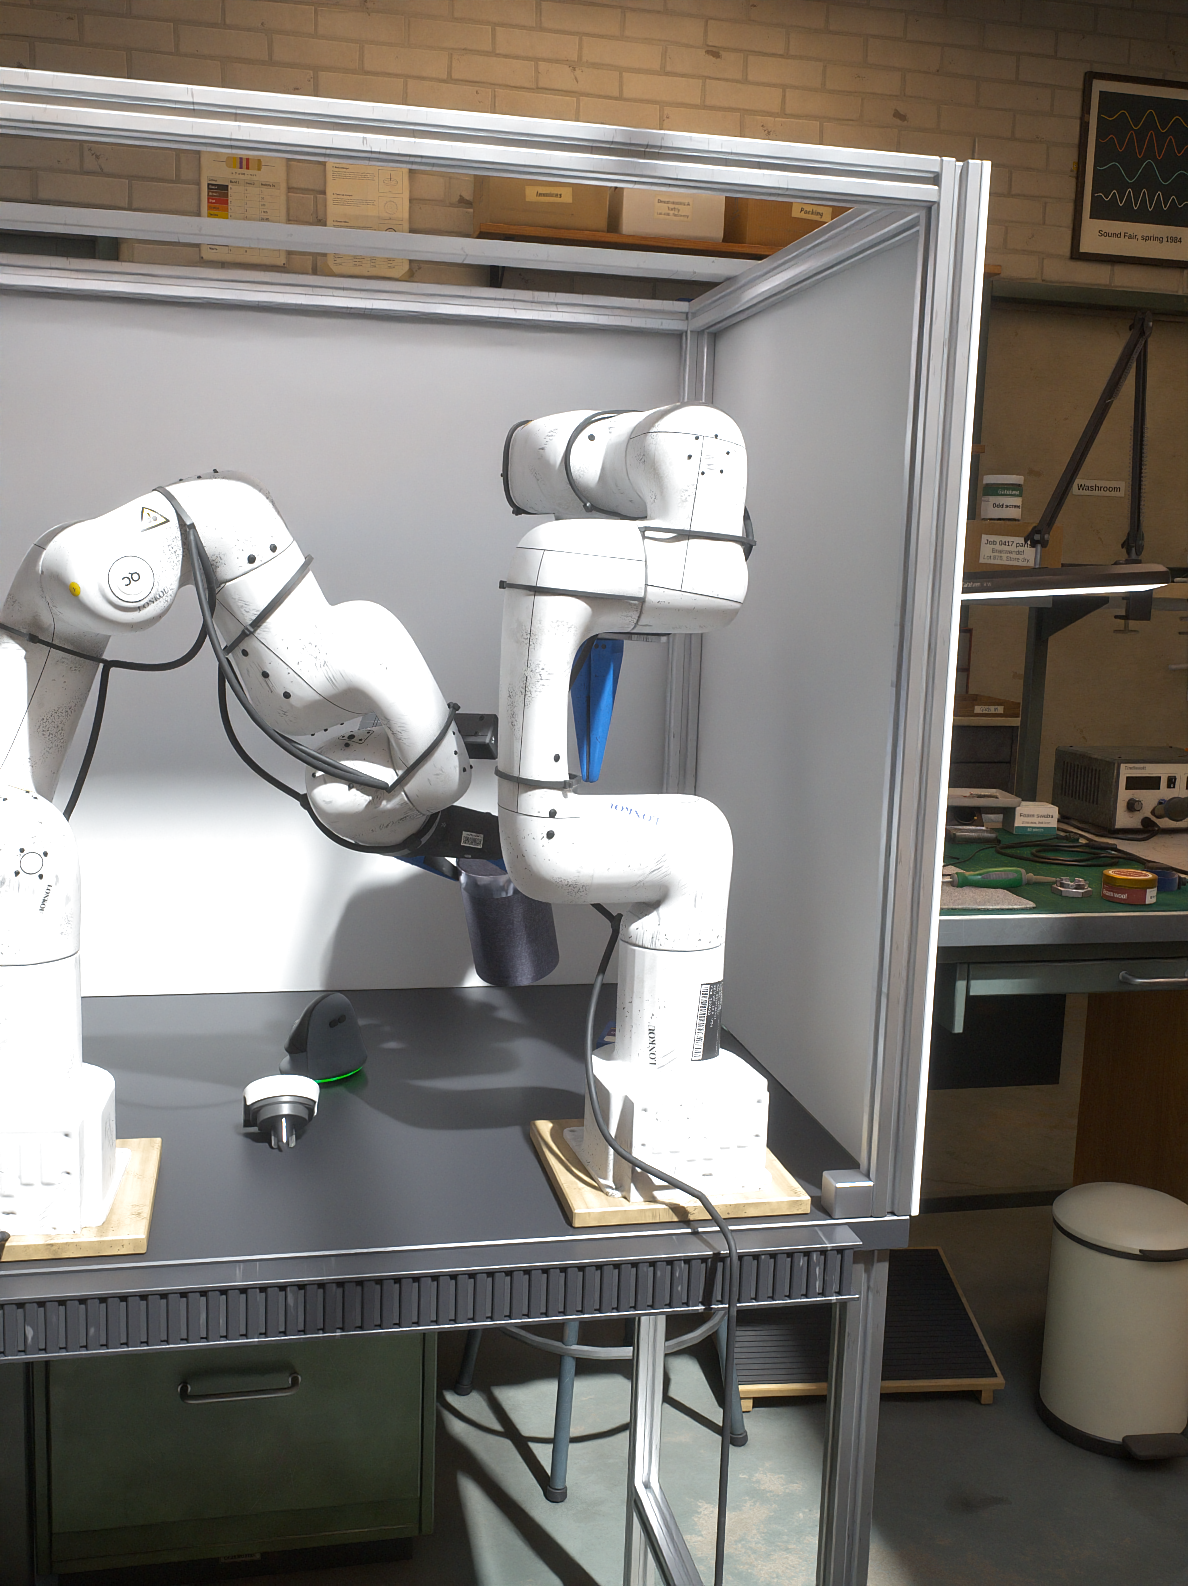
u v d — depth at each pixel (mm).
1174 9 4291
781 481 1400
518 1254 1045
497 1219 1092
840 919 1258
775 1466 2187
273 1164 1177
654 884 1109
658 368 1623
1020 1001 2738
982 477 4470
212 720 1582
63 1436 1773
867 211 1128
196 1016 1544
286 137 921
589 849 1086
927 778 1072
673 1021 1126
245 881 1614
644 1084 1122
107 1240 1012
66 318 1495
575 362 1604
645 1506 1731
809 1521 2063
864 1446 1155
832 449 1277
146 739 1571
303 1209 1098
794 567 1366
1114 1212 2242
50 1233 1013
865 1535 1167
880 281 1179
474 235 3797
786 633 1387
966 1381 2350
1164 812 2420
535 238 3769
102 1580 1870
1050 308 4413
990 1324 2623
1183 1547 2034
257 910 1622
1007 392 4447
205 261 3840
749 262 1445
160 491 1051
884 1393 2391
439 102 3906
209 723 1582
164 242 3819
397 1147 1219
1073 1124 3599
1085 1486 2164
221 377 1533
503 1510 2065
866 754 1205
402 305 1530
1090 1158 2712
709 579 1080
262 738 1595
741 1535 2028
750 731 1487
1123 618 2481
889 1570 1967
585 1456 2196
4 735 1120
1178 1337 2219
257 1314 998
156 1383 1788
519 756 1072
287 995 1628
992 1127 3562
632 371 1618
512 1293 1033
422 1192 1135
